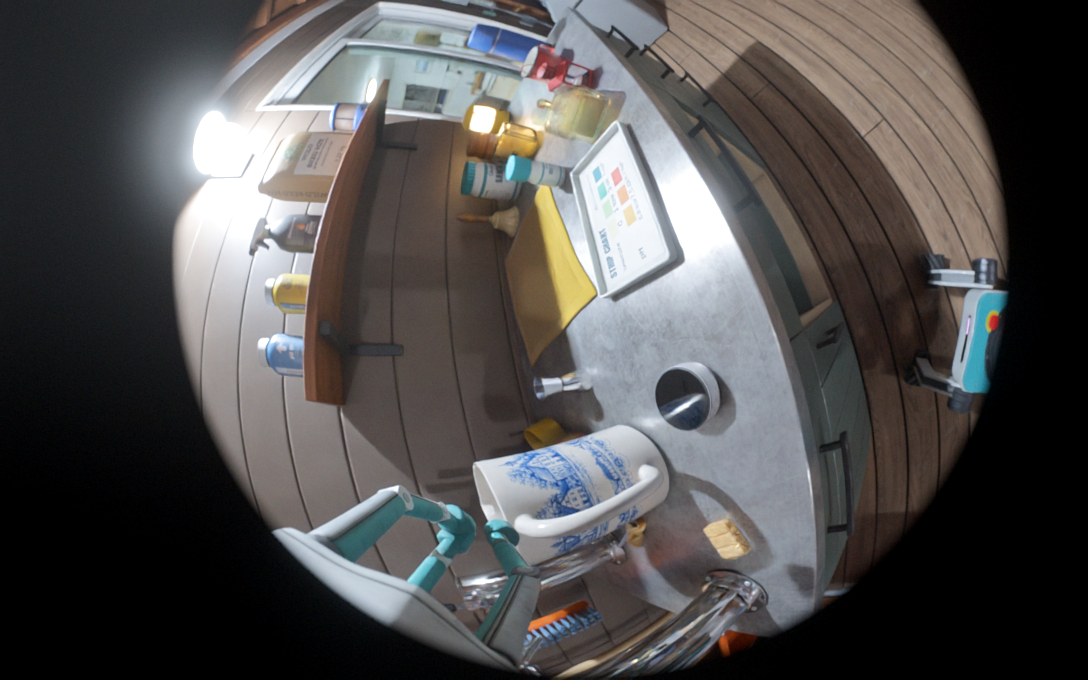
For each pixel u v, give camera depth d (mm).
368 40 998
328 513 223
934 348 387
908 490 274
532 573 72
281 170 371
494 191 700
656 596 245
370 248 598
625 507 190
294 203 484
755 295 244
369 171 681
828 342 335
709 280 290
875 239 633
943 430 252
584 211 471
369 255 589
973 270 200
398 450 417
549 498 217
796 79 826
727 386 258
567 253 516
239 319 276
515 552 95
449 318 650
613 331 413
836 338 317
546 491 224
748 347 245
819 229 829
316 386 266
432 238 721
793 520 149
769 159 997
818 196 826
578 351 485
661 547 276
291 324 383
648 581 272
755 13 911
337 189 423
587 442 317
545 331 575
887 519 278
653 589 257
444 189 816
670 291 333
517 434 589
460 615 209
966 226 295
